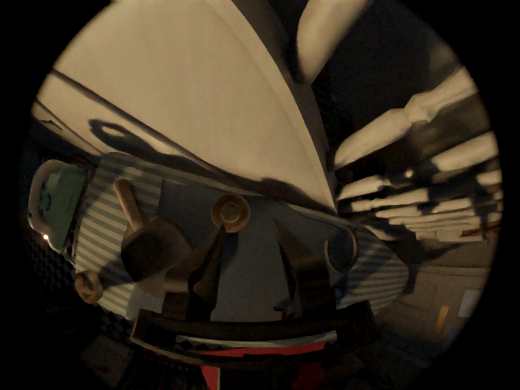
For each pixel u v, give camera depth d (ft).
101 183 0.764
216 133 0.595
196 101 0.423
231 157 0.796
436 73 1.024
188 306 0.235
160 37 0.196
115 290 0.666
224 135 0.599
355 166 4.504
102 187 0.763
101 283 0.604
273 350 1.074
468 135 1.412
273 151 0.639
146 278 0.719
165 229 0.801
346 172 3.496
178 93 0.392
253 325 0.211
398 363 1.780
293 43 0.227
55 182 0.483
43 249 1.753
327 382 1.965
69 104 0.369
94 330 1.752
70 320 1.151
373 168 4.228
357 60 1.786
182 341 2.791
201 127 0.569
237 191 1.005
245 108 0.424
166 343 0.215
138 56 0.237
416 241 3.509
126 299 0.678
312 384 1.037
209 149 0.756
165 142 0.709
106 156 0.798
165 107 0.465
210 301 0.338
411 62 1.221
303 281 0.241
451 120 1.564
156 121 0.565
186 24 0.174
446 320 1.282
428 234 1.484
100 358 1.156
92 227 0.696
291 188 1.063
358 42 1.448
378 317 3.683
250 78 0.314
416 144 2.923
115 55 0.209
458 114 1.287
